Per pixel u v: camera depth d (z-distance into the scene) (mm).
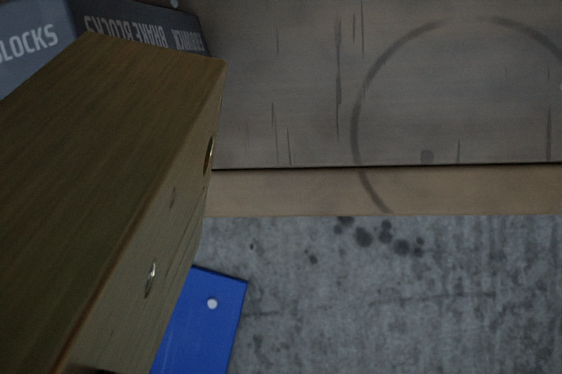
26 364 61
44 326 65
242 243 1238
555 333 1170
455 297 1189
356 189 278
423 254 1186
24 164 88
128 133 100
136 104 109
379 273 1204
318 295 1229
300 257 1224
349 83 272
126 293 84
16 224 78
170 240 109
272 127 280
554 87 259
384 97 270
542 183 265
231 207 288
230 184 286
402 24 265
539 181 265
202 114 114
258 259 1237
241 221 1231
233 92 280
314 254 1219
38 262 73
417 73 267
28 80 109
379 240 1195
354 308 1222
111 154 94
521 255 1159
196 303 1257
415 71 267
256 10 273
